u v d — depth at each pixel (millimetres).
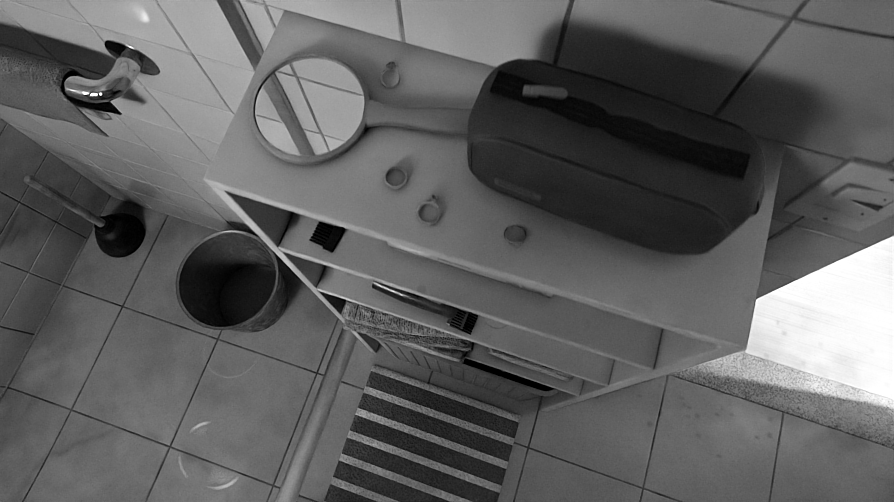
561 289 536
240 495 1619
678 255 541
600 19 497
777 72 488
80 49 907
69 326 1774
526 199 522
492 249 549
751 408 1640
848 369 1663
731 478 1590
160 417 1687
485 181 526
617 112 455
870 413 1628
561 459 1619
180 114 1024
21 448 1676
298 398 1689
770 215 550
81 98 854
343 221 562
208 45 762
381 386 1686
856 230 654
